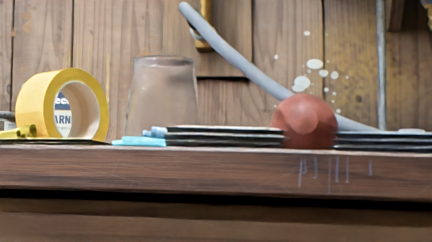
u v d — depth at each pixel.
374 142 0.515
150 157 0.491
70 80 0.755
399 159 0.441
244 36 1.057
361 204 0.973
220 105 1.081
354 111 1.020
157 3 1.108
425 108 0.988
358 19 1.016
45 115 0.733
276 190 0.466
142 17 1.116
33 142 0.569
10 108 1.186
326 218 0.484
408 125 0.996
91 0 1.140
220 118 1.081
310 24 1.038
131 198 1.073
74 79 0.758
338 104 1.028
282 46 1.052
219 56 1.069
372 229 0.474
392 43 1.001
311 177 0.459
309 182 0.459
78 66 1.147
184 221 0.514
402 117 0.998
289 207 0.492
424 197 0.436
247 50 1.056
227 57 0.792
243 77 1.064
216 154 0.478
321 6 1.033
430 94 0.985
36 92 0.744
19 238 0.551
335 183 0.454
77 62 1.147
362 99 1.016
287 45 1.049
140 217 0.524
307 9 1.039
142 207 0.523
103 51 1.135
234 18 1.061
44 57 1.164
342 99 1.026
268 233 0.496
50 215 0.544
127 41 1.123
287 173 0.464
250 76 0.769
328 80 1.032
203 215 0.510
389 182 0.443
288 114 0.614
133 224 0.525
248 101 1.068
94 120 0.786
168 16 1.091
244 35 1.057
